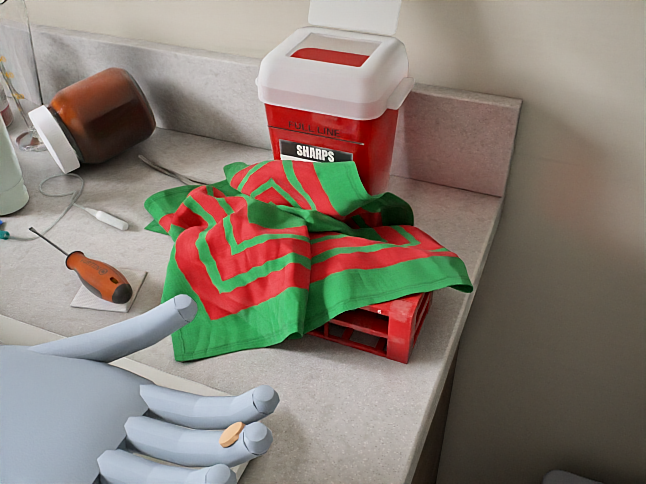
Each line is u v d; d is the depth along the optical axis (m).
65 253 0.567
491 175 0.637
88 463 0.303
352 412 0.448
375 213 0.565
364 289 0.468
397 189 0.663
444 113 0.618
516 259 0.710
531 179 0.646
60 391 0.330
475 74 0.605
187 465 0.308
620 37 0.537
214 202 0.520
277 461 0.420
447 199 0.648
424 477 0.788
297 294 0.459
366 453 0.423
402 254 0.496
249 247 0.488
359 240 0.513
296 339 0.503
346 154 0.538
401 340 0.467
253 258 0.486
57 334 0.487
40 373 0.339
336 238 0.515
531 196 0.657
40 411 0.320
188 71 0.709
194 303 0.363
